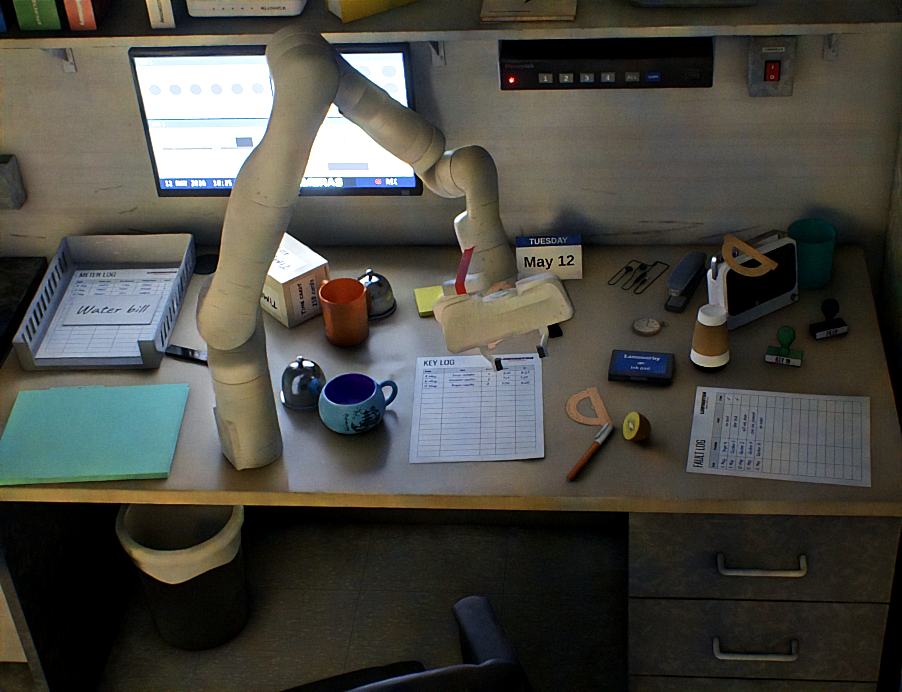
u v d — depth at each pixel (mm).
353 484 2416
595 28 2379
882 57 2641
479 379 2608
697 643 2560
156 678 3105
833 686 2593
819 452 2403
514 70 2452
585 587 3230
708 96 2717
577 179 2845
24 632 2751
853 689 2592
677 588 2486
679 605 2510
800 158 2775
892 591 2747
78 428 2554
